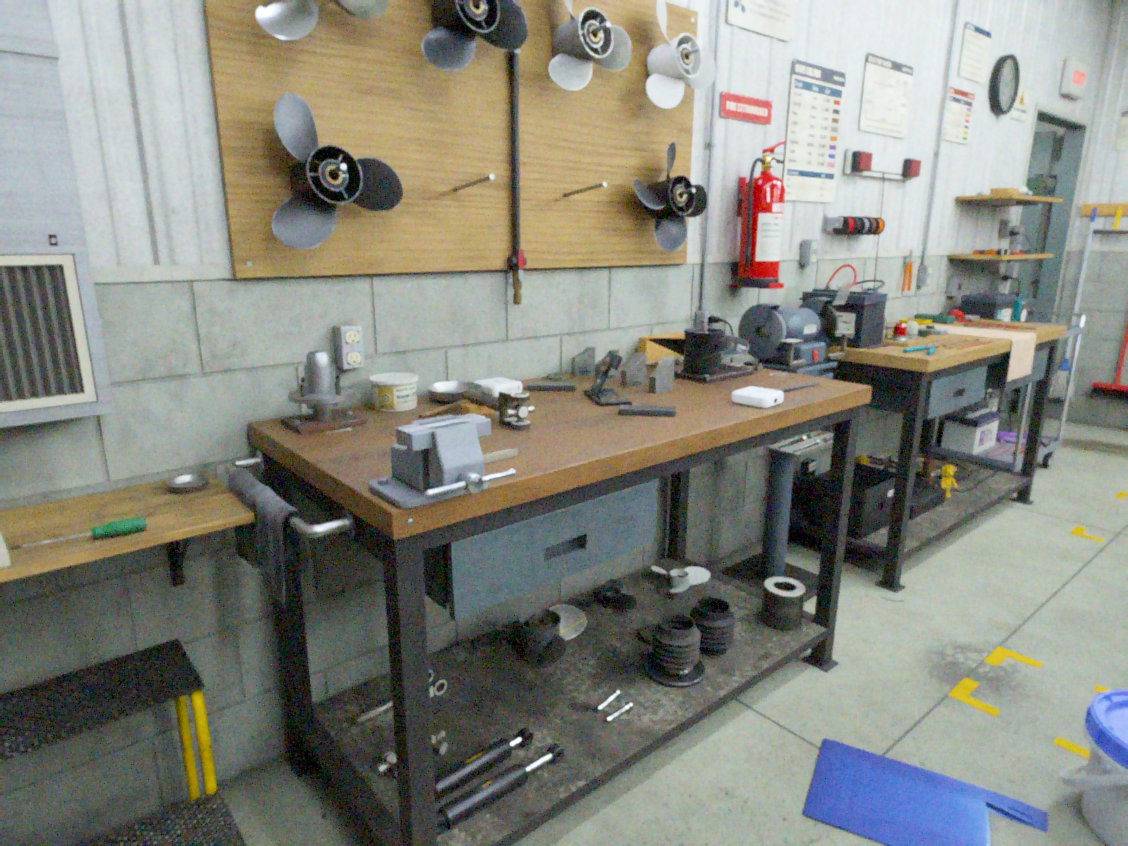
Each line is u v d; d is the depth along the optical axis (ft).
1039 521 11.124
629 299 7.655
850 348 8.869
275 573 4.265
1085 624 8.167
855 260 10.521
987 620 8.245
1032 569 9.515
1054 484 12.793
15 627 4.629
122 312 4.665
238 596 5.539
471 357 6.494
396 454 3.870
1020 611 8.446
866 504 9.196
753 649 6.832
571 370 7.125
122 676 4.483
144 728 5.277
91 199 4.454
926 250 11.804
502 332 6.660
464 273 6.270
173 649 4.777
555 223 6.724
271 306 5.265
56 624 4.776
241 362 5.207
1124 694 5.533
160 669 4.557
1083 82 14.692
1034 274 17.107
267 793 5.653
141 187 4.612
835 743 6.205
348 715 5.872
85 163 4.399
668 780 5.804
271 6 4.630
